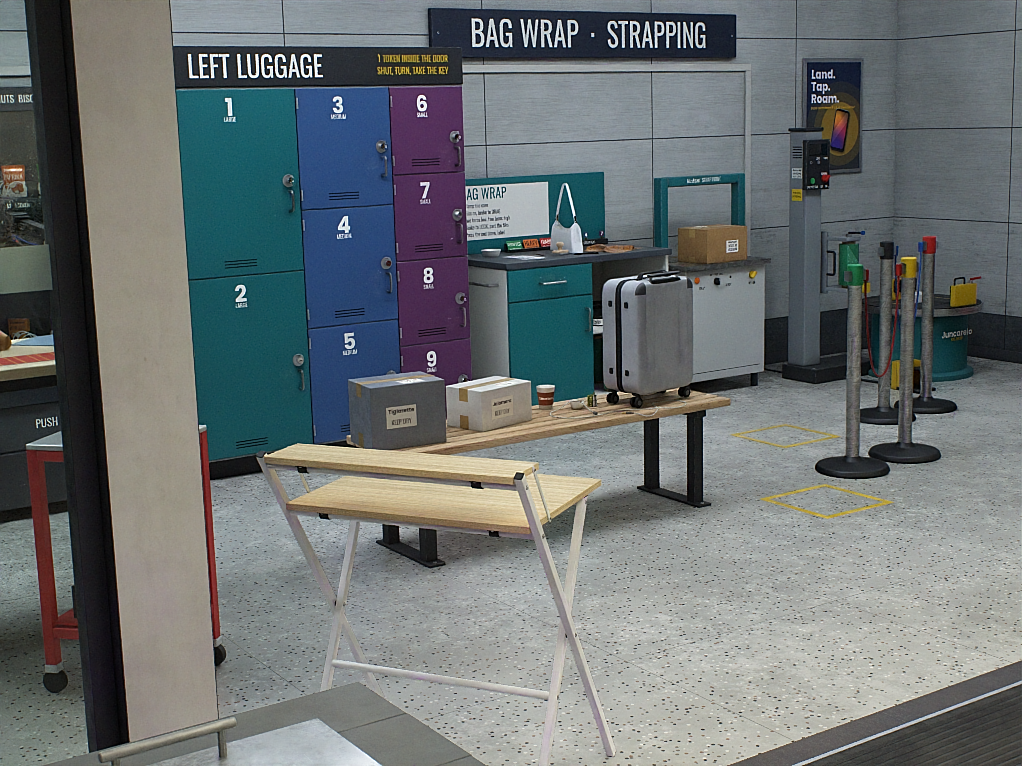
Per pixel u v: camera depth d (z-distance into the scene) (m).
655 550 5.464
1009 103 9.037
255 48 6.520
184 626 2.680
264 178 6.618
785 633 4.554
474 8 7.853
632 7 8.448
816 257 8.741
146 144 2.518
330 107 6.755
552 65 8.167
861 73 9.547
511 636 4.596
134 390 2.565
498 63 7.986
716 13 8.809
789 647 4.434
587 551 5.476
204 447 4.290
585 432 7.552
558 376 7.711
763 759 3.670
